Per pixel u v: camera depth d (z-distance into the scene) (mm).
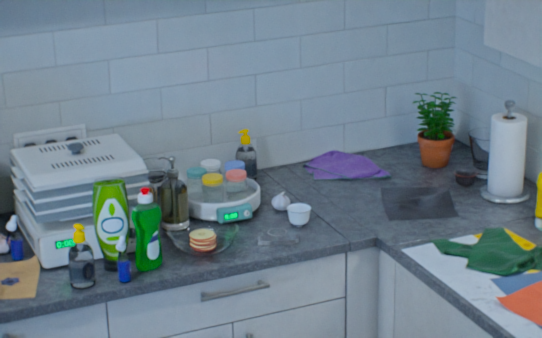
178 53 3398
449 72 3811
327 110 3668
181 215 3160
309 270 3120
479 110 3708
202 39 3414
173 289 2967
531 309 2733
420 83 3779
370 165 3617
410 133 3827
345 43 3616
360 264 3178
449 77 3820
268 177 3567
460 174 3506
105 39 3293
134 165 3016
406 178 3542
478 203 3350
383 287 3202
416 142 3845
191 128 3494
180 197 3140
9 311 2774
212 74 3464
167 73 3404
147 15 3320
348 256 3153
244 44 3475
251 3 3441
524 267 2941
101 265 3002
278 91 3574
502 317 2703
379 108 3745
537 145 3447
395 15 3657
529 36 2806
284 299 3118
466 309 2766
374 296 3234
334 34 3589
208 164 3341
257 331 3116
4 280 2926
